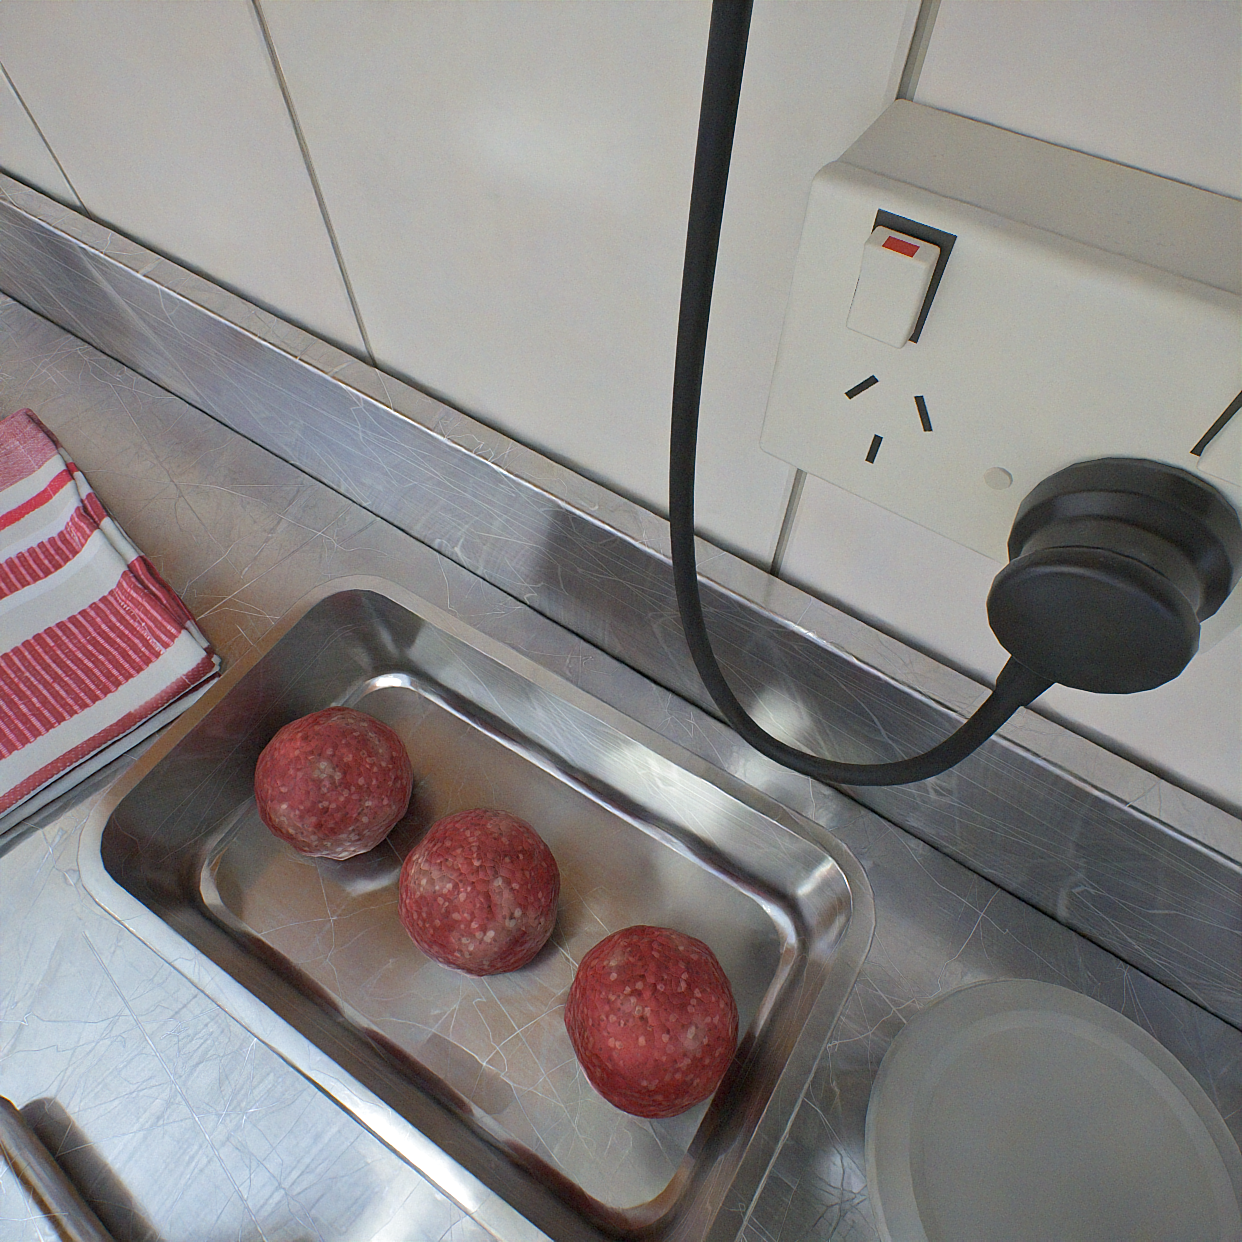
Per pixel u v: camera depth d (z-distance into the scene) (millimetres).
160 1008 326
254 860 354
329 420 405
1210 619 175
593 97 216
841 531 281
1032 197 153
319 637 360
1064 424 163
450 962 300
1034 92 159
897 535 267
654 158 219
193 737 321
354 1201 292
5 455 463
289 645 346
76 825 365
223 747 338
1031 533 169
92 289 464
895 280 154
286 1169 297
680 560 240
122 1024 323
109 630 403
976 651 285
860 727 322
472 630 341
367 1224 288
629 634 382
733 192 213
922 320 164
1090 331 147
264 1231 288
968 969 331
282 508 461
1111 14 145
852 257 163
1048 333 152
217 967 273
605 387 300
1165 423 151
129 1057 317
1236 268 141
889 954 334
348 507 461
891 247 149
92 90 357
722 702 272
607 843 357
